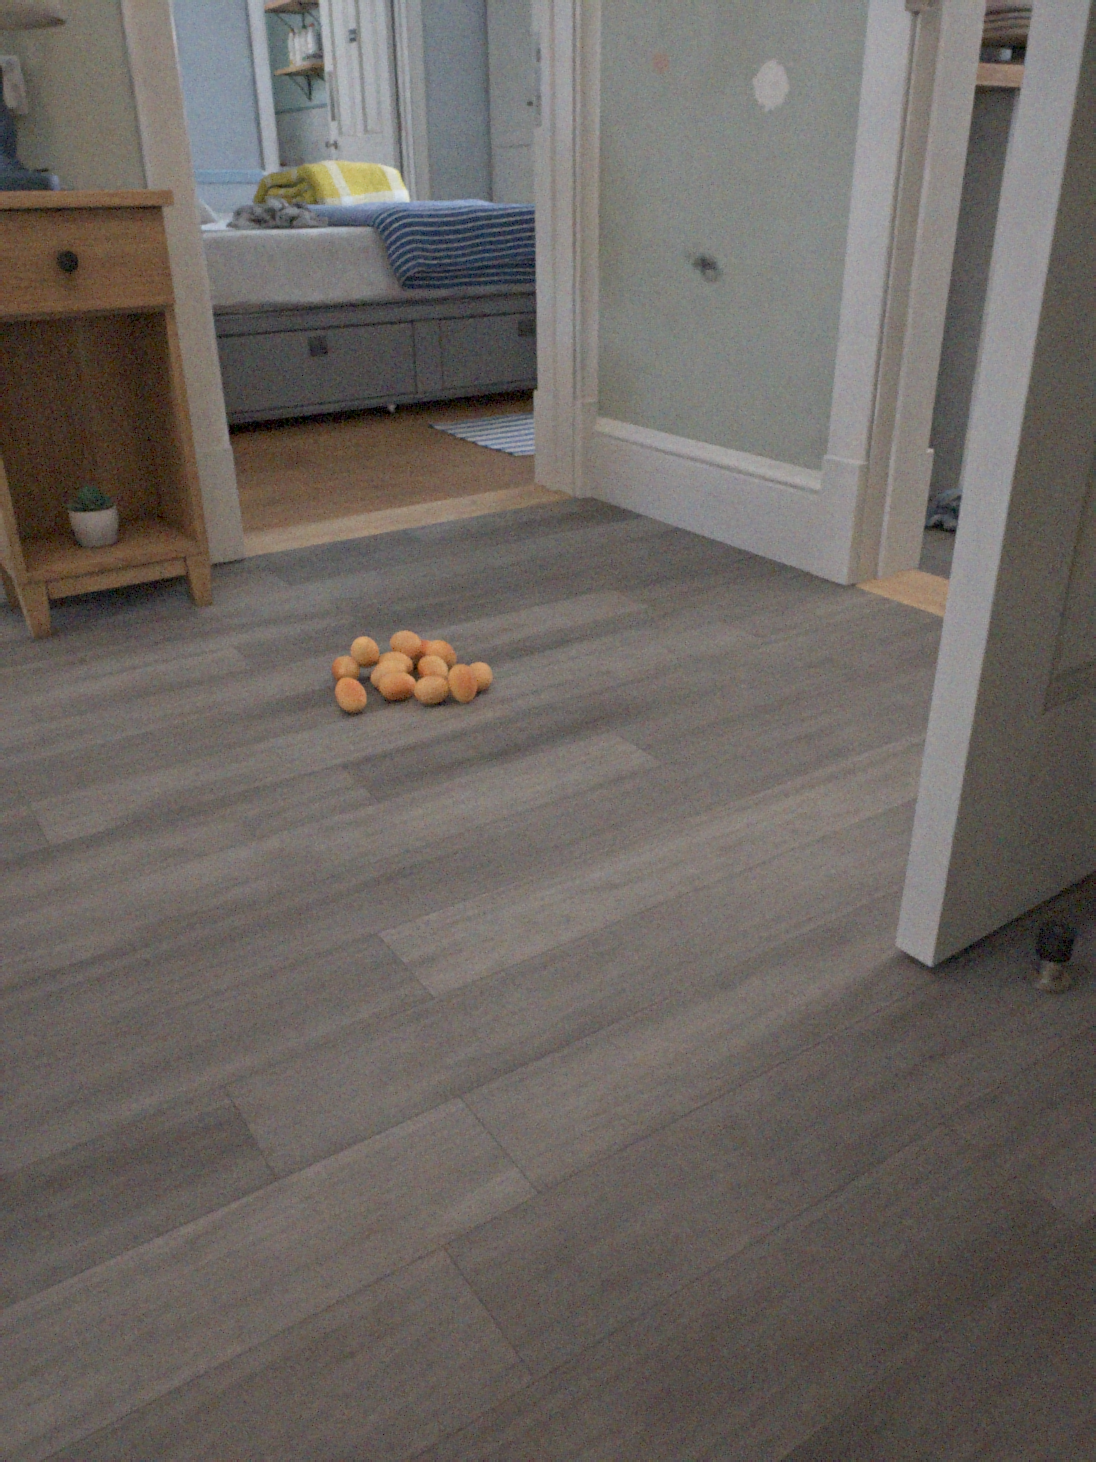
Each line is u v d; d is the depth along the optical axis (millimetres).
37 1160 896
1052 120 785
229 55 5814
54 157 1935
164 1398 717
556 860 1288
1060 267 825
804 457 2197
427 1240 824
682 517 2521
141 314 1987
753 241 2168
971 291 2545
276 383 3543
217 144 5933
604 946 1142
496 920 1184
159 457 2120
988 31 2475
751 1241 820
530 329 3969
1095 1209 842
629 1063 989
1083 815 1168
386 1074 980
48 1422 703
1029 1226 829
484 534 2503
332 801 1418
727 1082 966
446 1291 786
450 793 1434
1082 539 976
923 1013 1044
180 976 1105
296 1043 1016
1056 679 1057
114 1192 866
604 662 1822
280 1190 867
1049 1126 917
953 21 1784
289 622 2007
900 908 1195
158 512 2206
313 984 1092
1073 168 794
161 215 1800
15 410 2003
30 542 2065
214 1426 700
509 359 3969
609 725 1609
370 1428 699
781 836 1330
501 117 6568
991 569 919
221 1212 848
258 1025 1039
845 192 1962
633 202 2427
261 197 5224
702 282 2312
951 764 1003
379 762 1513
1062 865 1180
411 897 1224
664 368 2477
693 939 1150
